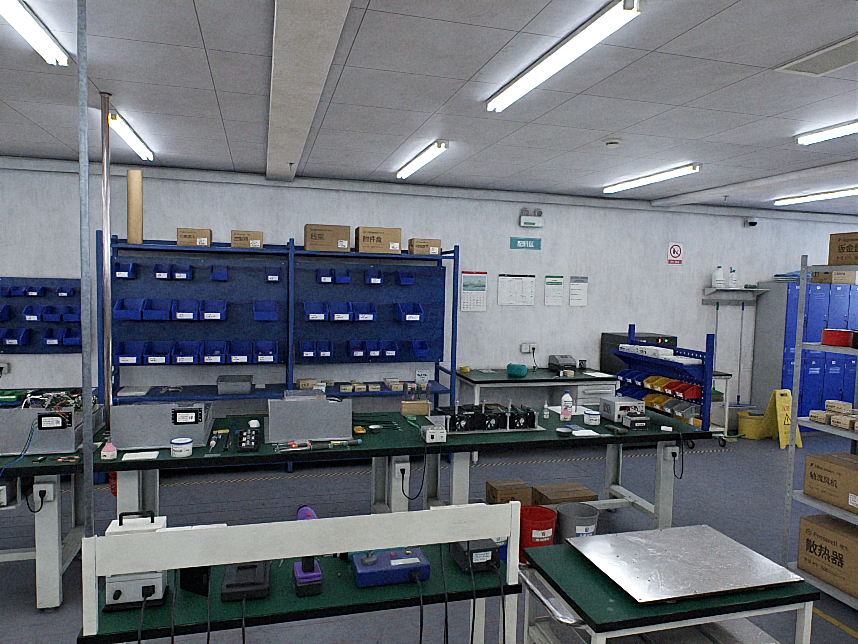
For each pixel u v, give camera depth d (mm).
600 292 6713
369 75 2889
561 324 6613
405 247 6083
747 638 1971
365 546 1678
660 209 6796
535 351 6508
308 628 2947
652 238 6841
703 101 3163
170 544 1539
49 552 3010
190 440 3048
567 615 2082
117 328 5101
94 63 2816
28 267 5206
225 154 4816
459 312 6287
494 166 5040
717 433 7084
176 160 5114
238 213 5633
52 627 2903
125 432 3102
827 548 3280
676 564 2009
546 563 2063
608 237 6690
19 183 5143
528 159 4727
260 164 5202
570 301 6611
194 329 5265
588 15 2193
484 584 1807
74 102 3462
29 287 5139
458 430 3622
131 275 4935
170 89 3179
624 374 4576
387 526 1691
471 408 4316
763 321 7185
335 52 2608
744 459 6081
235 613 1618
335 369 5983
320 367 5942
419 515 1714
